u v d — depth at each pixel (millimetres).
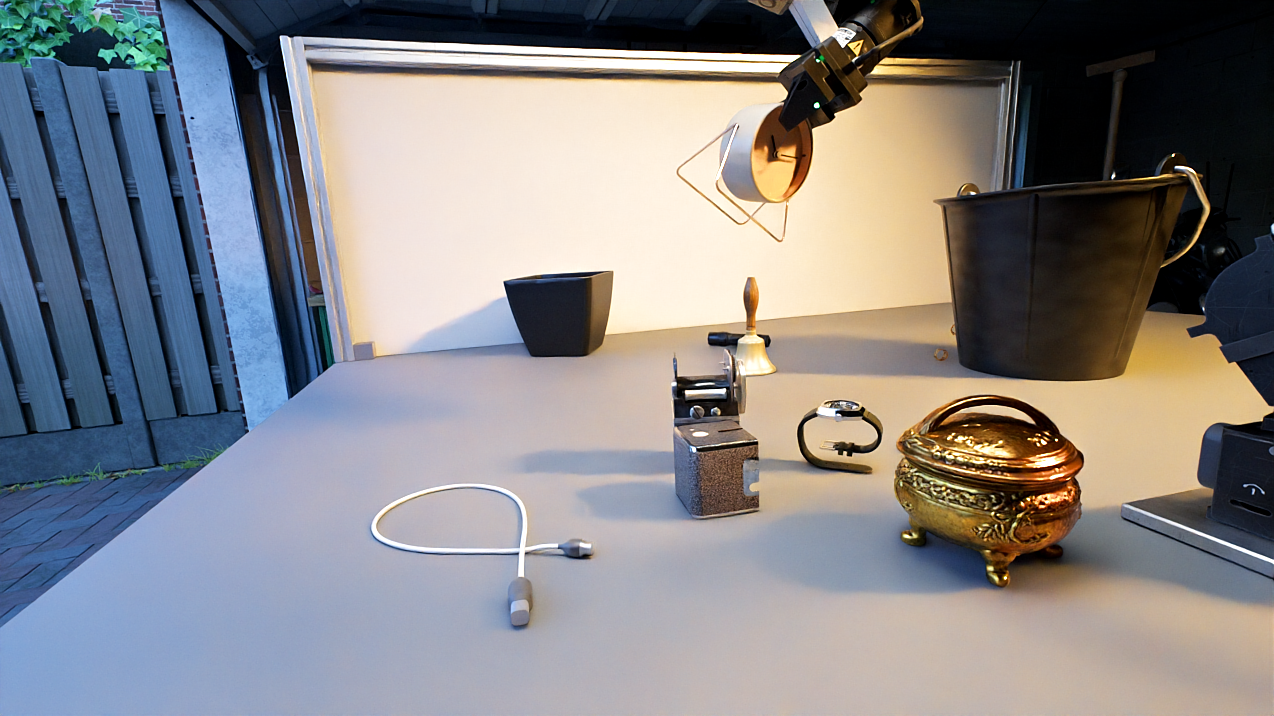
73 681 326
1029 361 828
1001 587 361
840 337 1254
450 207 1319
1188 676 287
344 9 2563
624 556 418
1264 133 3616
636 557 416
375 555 440
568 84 1340
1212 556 385
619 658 316
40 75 2772
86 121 2856
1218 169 3836
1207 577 363
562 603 367
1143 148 4218
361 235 1281
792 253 1573
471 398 898
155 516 533
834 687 288
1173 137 4045
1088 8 3443
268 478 610
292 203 2721
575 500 515
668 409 781
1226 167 3798
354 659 328
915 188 1640
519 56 1274
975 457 355
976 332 878
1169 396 725
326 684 310
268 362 2688
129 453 3165
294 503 543
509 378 1025
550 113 1341
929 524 380
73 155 2855
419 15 2735
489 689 299
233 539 479
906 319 1455
